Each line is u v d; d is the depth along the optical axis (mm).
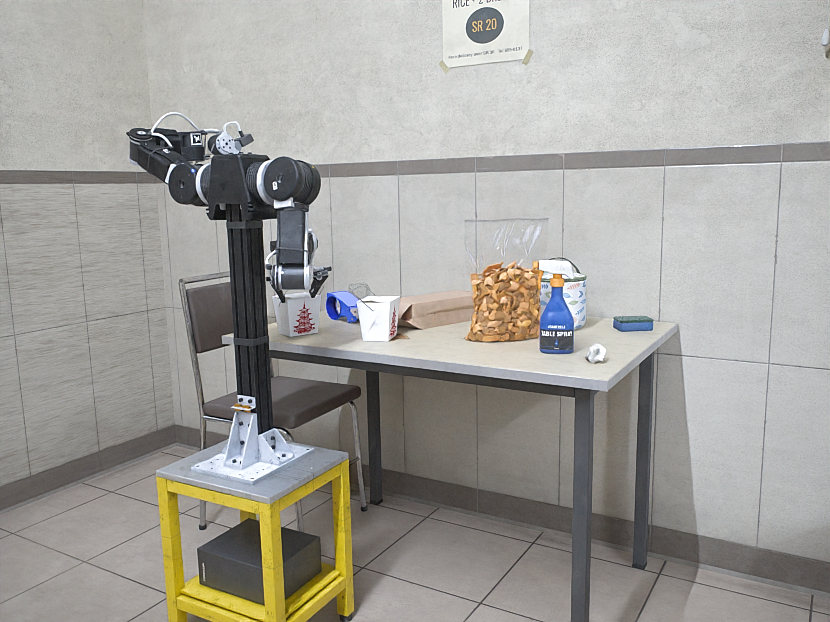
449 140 2409
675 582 2112
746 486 2091
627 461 2263
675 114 2036
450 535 2430
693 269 2075
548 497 2423
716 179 2007
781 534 2061
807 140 1881
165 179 1830
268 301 2935
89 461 2977
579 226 2227
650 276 2140
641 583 2111
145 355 3183
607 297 2216
